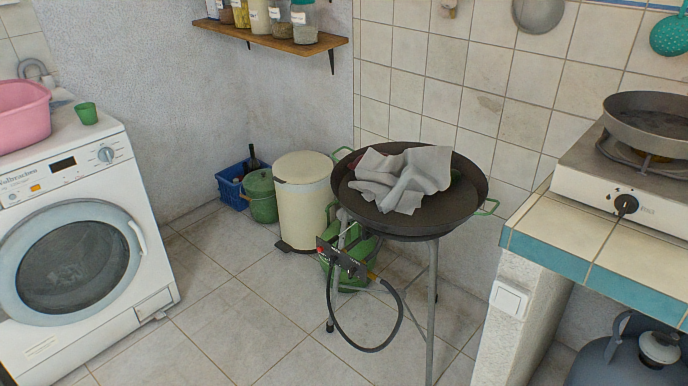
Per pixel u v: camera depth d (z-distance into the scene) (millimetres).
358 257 1861
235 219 2448
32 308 1430
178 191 2416
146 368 1692
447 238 1929
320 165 2038
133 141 2120
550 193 1007
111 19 1854
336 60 1914
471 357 1707
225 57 2331
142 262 1725
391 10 1607
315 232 2139
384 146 1534
